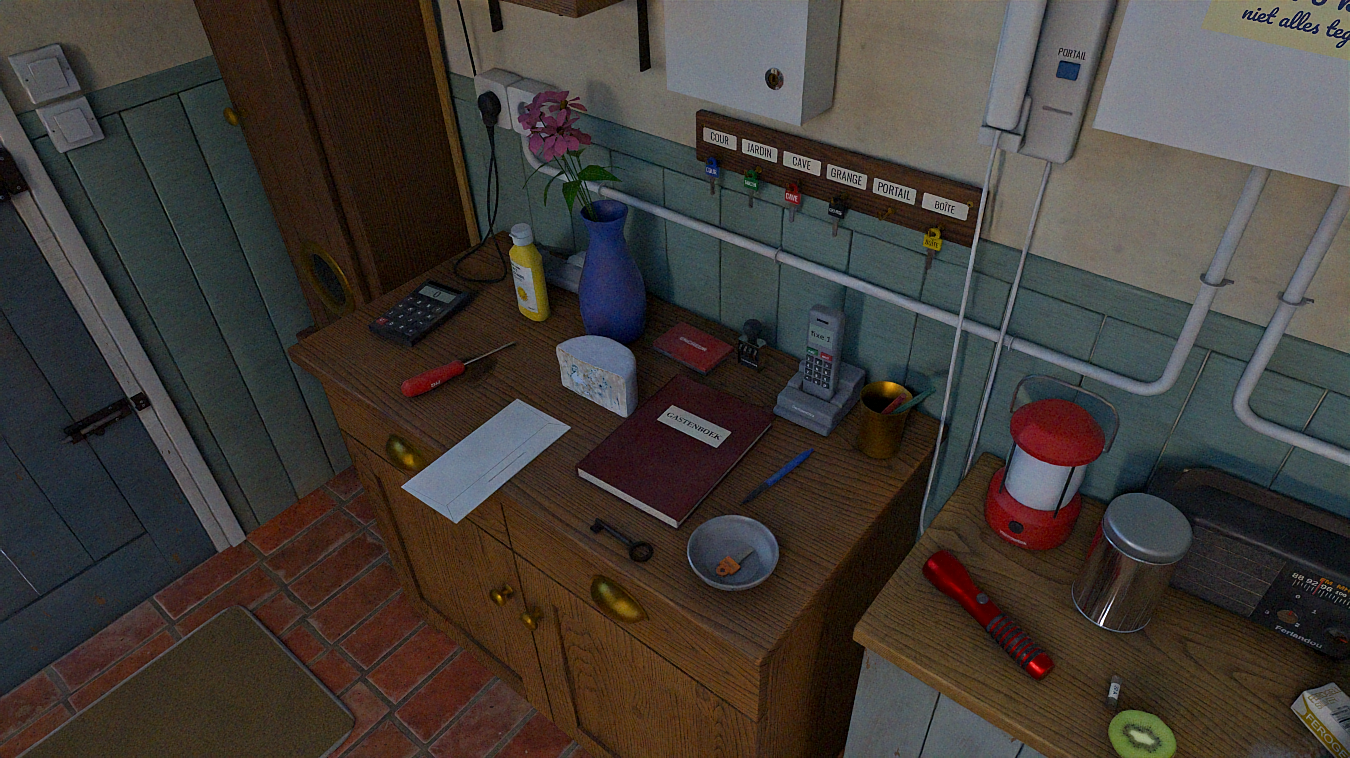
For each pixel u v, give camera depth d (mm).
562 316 1442
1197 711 890
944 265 1095
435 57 1513
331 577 2052
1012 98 871
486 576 1467
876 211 1097
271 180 1660
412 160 1575
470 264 1579
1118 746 841
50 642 1864
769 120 1161
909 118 1030
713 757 1244
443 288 1481
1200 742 865
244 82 1514
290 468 2189
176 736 1745
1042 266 1009
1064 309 1020
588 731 1554
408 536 1635
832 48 1022
